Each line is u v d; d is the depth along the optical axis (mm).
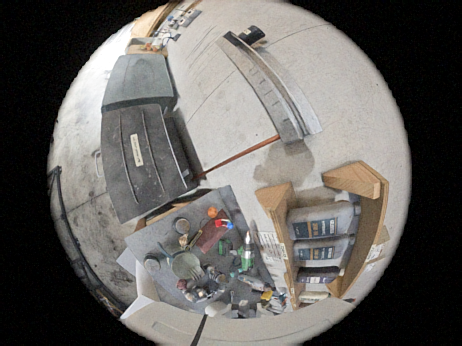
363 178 135
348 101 165
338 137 242
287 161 398
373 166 160
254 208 578
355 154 211
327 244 220
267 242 586
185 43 451
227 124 518
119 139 356
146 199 414
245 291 601
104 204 686
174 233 462
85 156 539
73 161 372
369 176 120
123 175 357
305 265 429
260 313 58
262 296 530
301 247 284
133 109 413
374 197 94
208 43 366
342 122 214
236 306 77
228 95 455
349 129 203
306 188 375
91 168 610
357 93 122
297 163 374
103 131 285
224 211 698
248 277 558
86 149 549
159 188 469
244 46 284
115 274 448
